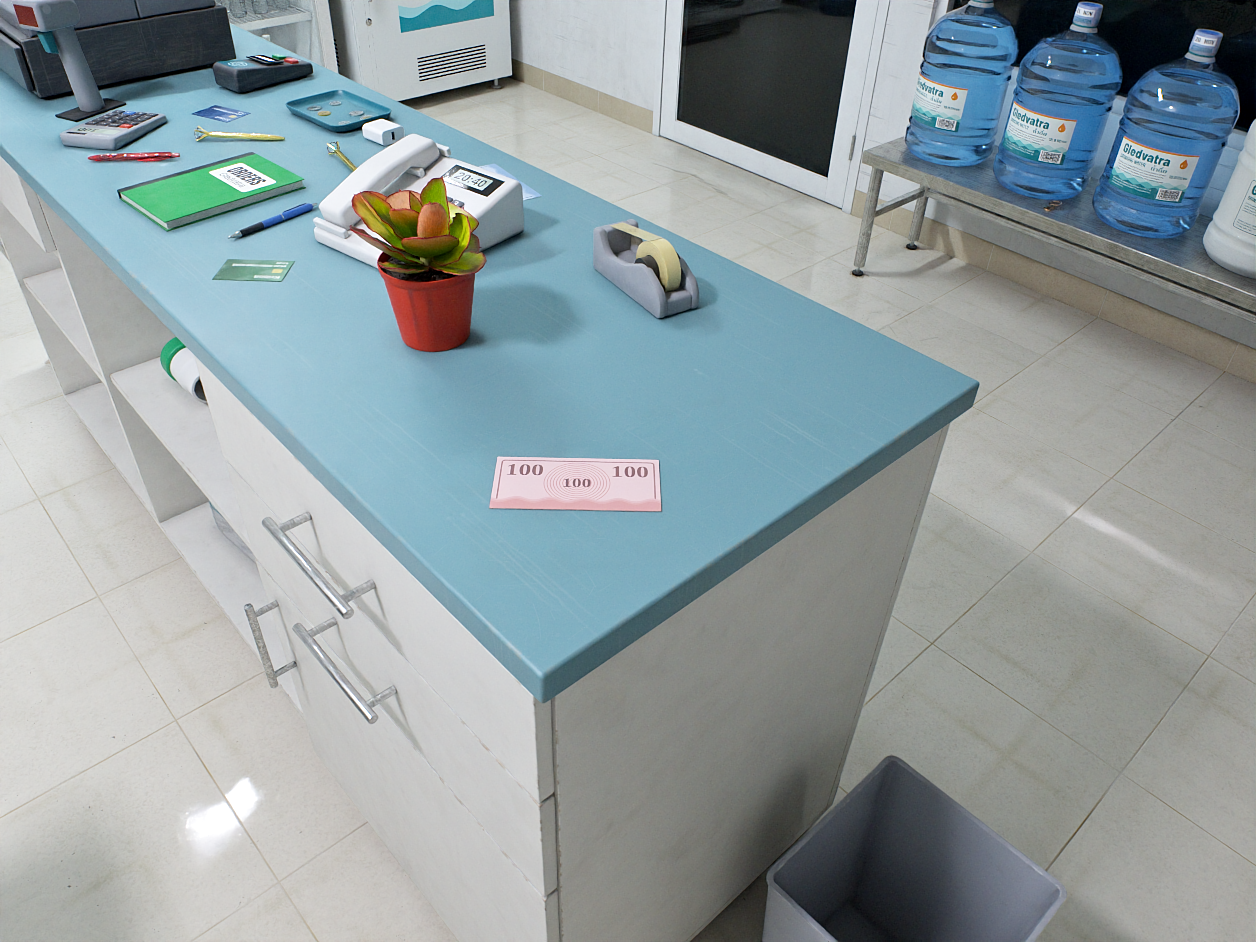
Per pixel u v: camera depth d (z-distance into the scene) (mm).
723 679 936
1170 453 2409
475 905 1145
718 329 1066
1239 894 1483
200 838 1514
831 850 1257
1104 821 1584
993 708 1765
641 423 921
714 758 1029
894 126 3224
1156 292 2793
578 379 978
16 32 1593
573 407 939
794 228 3400
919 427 940
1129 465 2364
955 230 3213
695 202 3555
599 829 909
